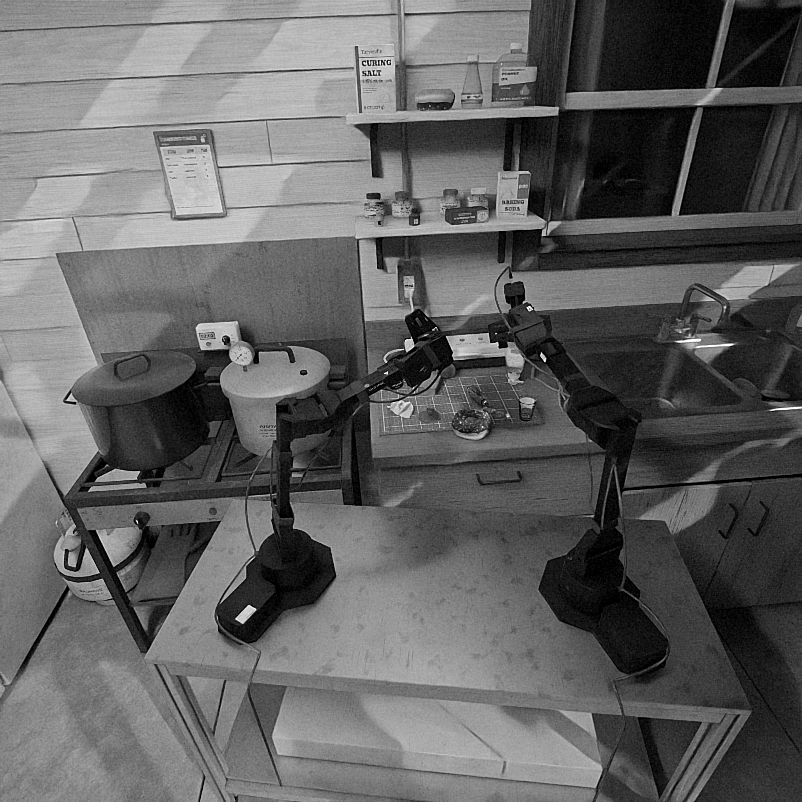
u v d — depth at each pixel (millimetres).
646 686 939
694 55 4005
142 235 1566
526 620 1067
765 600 1749
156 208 1526
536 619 1068
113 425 1380
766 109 3333
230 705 1639
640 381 1787
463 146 1500
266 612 1078
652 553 1208
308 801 1310
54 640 1859
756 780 1404
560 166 1710
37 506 1883
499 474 1360
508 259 1688
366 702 1389
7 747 1545
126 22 1289
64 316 1679
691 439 1316
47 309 1664
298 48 1348
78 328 1709
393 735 1314
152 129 1424
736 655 1721
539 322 1077
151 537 2215
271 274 1645
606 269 1735
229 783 1328
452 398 1499
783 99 1530
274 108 1415
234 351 1422
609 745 1364
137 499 1441
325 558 1219
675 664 972
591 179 4979
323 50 1354
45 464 1978
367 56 1261
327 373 1480
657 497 1449
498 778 1308
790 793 1374
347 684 991
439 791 1288
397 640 1038
